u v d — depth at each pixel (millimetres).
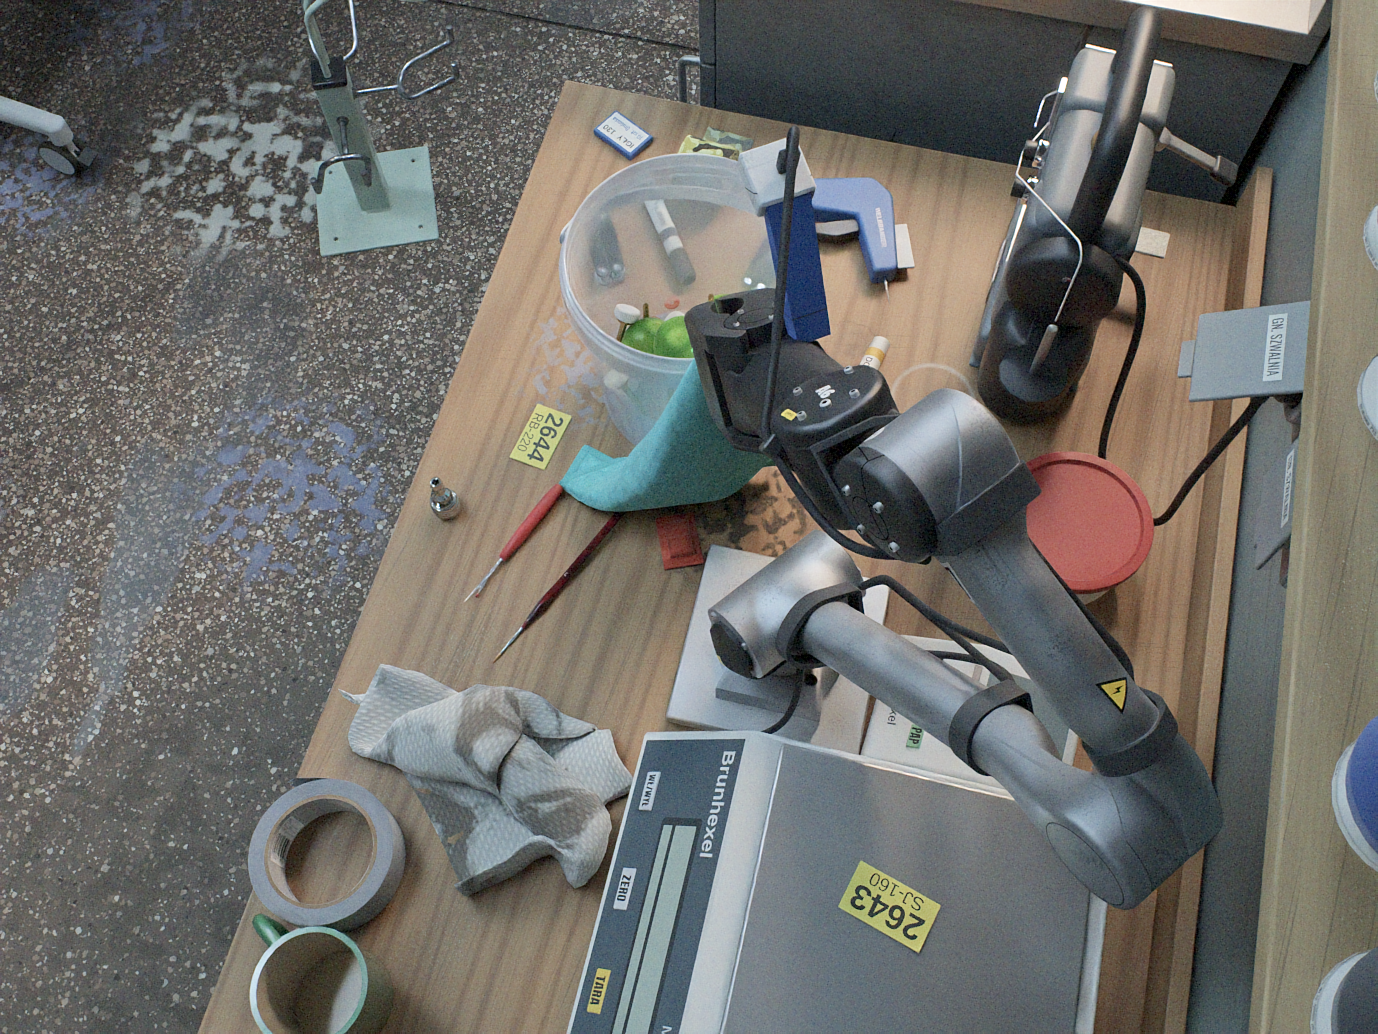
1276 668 941
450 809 1071
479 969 1023
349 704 1113
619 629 1135
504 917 1039
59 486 2082
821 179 1300
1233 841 948
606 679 1117
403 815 1073
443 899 1045
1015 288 1068
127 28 2475
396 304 2210
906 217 1308
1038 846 918
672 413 1021
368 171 2000
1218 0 1191
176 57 2442
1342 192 672
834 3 1295
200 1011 1756
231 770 1889
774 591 980
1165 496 1177
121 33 2471
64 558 2030
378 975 970
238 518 2053
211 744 1905
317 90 2017
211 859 1838
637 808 1020
